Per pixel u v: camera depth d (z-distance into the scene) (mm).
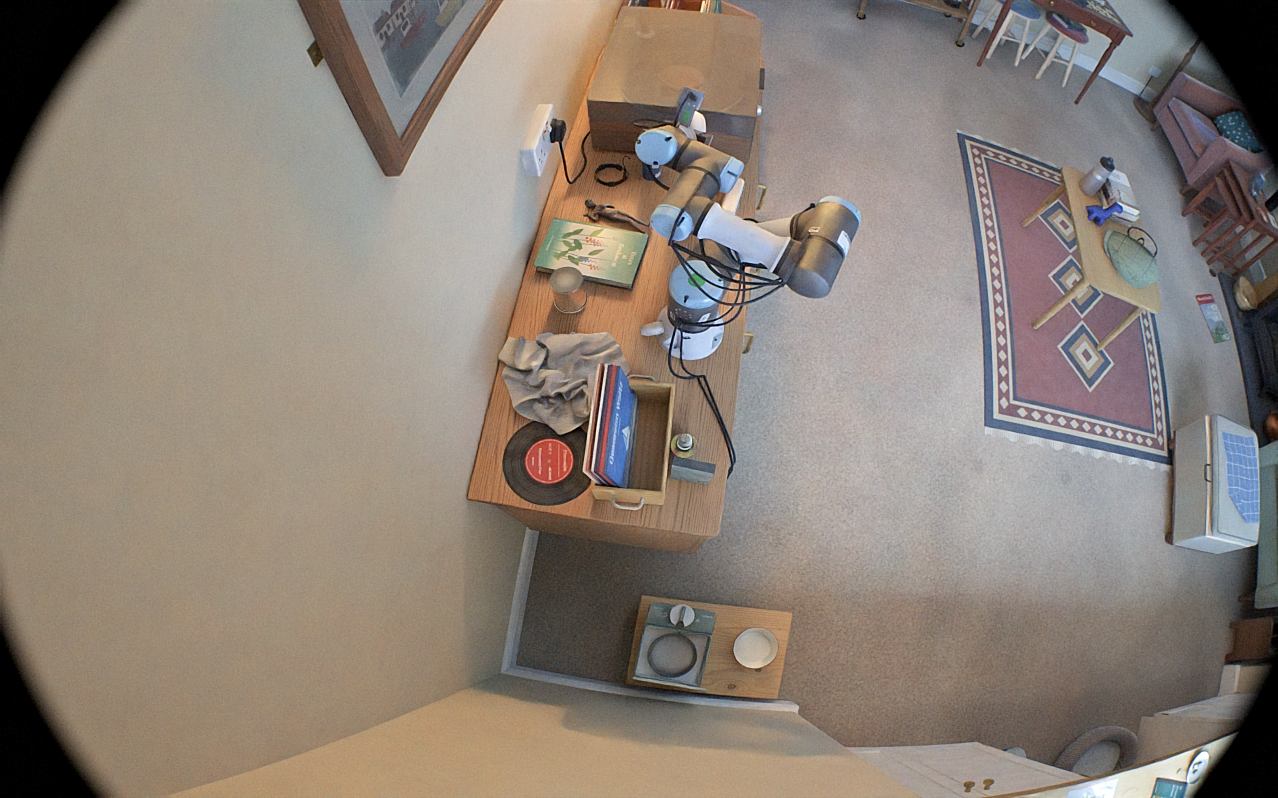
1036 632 1663
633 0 1568
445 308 888
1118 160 2382
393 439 778
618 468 1010
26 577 200
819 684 1647
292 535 547
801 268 848
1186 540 1577
